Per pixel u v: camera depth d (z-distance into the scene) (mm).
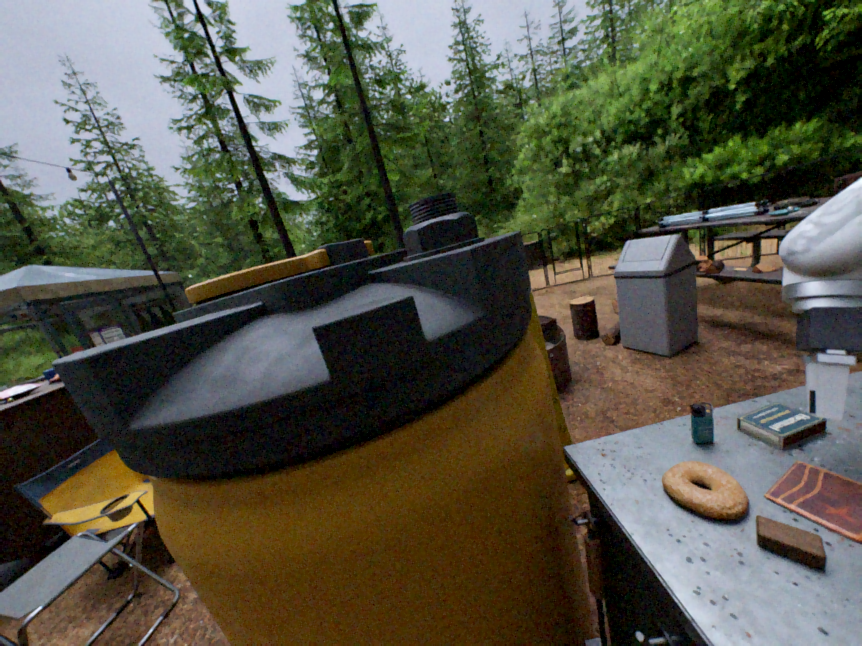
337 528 354
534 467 492
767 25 4580
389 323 323
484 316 399
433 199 470
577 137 7091
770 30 4703
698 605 304
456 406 402
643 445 511
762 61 4855
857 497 352
